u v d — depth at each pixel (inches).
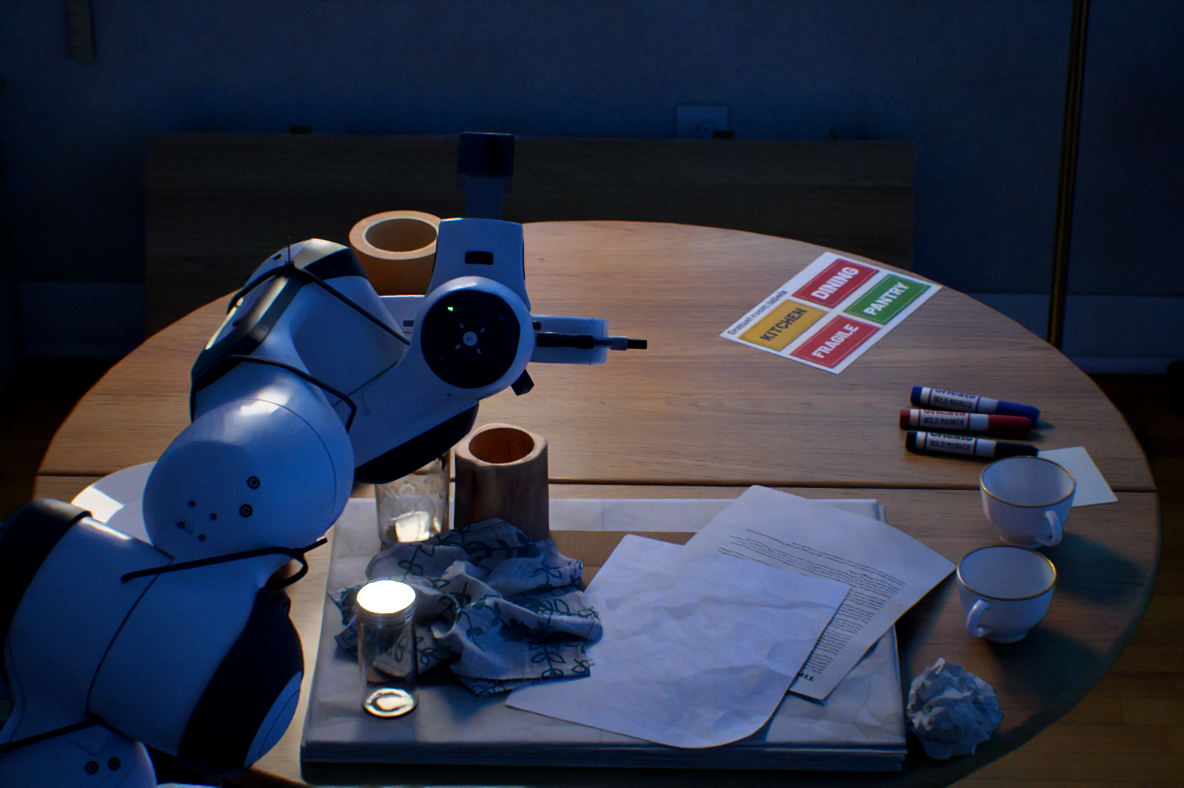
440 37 182.36
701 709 110.64
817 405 129.28
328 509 84.53
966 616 116.92
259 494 81.30
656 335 134.00
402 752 109.48
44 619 79.70
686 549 118.67
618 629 114.39
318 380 87.31
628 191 181.95
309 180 182.44
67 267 190.48
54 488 124.28
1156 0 179.87
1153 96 182.77
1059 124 183.82
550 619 113.09
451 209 182.30
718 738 109.17
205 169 182.58
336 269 93.63
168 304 183.11
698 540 119.19
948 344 133.31
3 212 184.57
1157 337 189.85
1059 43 181.34
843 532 119.88
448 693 111.60
